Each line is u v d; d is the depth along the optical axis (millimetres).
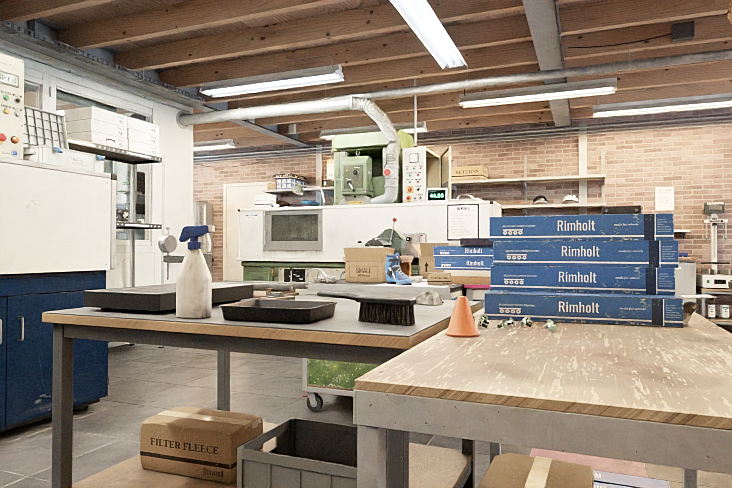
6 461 2494
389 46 4820
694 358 980
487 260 3199
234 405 3396
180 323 1404
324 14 4395
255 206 6035
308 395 3280
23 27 4069
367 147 5928
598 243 1536
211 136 8495
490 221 1651
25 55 4547
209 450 1690
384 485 827
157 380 4040
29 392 2892
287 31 4523
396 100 6698
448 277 3093
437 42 4336
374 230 5332
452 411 758
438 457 1884
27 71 4577
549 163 7411
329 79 5168
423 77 5944
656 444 662
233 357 4905
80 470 2394
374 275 3363
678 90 6074
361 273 3391
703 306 6234
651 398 715
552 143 7398
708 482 2282
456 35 4592
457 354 1014
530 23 4028
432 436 2838
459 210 5007
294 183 8429
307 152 8772
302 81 5210
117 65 4881
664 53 5066
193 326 1388
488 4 3896
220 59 5441
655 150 6924
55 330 1604
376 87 6152
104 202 3305
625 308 1408
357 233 5401
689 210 6773
